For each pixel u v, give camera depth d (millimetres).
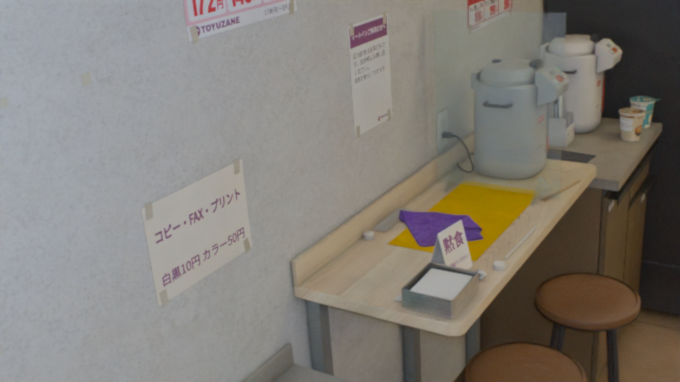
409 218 2239
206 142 1586
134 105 1406
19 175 1221
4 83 1175
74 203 1322
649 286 3396
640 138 2930
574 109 2996
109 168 1377
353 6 1985
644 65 3084
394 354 2486
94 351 1407
